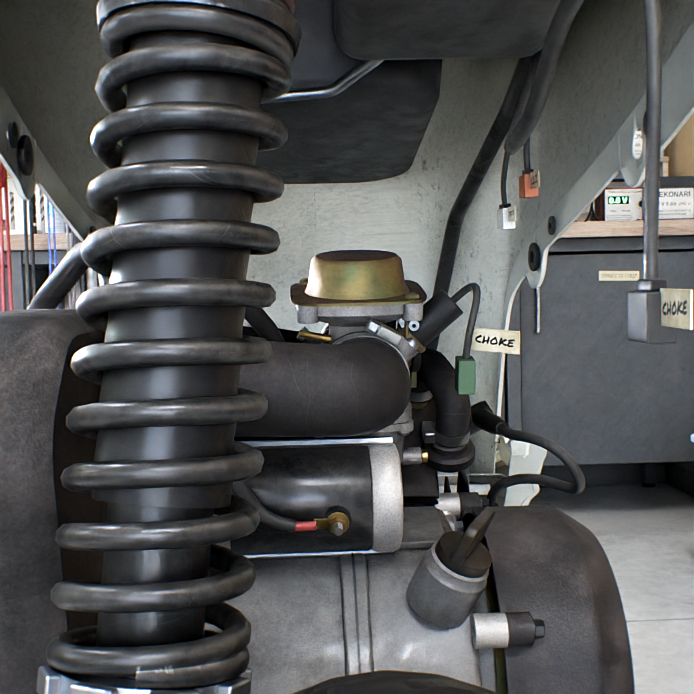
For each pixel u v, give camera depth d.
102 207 0.326
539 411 3.153
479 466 1.173
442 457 0.653
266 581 0.543
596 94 0.858
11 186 3.605
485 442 1.157
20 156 0.679
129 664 0.291
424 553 0.560
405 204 1.182
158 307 0.308
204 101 0.314
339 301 0.585
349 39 0.632
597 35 0.839
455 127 1.102
